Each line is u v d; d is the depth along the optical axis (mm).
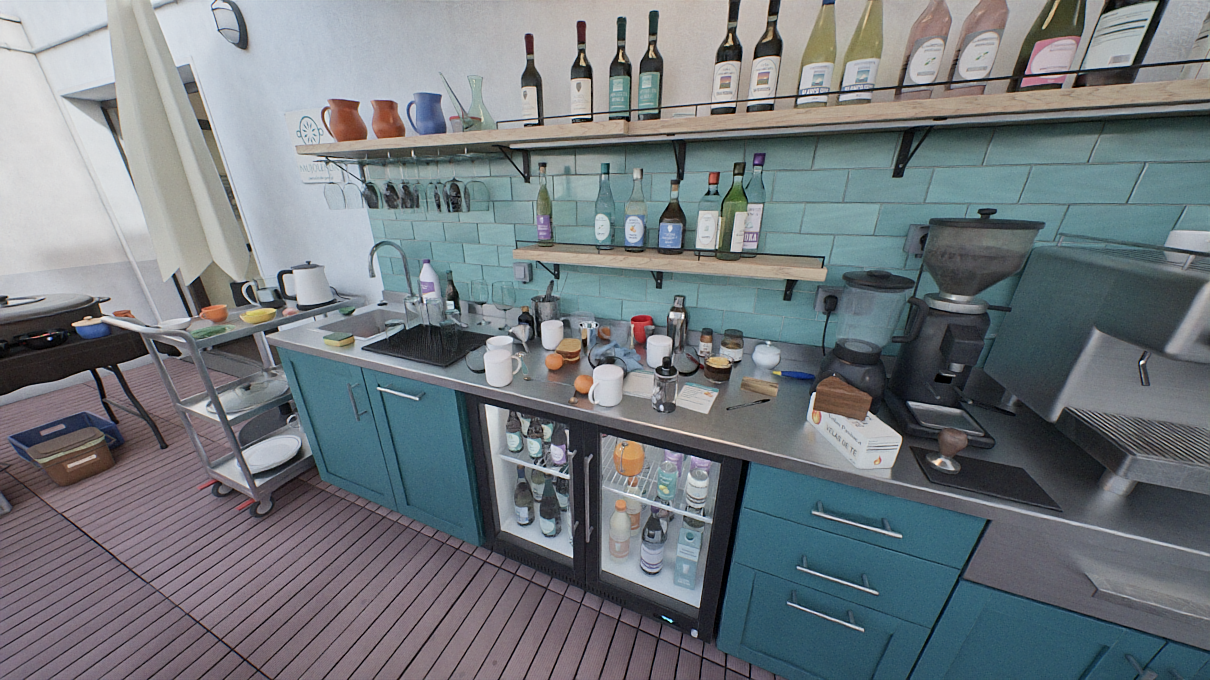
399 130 1500
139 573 1521
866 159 1068
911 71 877
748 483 929
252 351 3647
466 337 1534
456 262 1792
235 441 1610
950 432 773
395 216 1839
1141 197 893
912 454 849
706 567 1110
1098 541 668
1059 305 863
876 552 859
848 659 1000
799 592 980
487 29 1372
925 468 798
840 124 916
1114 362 773
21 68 2628
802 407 1035
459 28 1411
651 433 967
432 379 1238
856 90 865
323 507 1837
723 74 1023
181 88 1719
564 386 1151
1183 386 746
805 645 1040
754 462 903
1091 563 701
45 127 2747
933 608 851
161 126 1701
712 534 1056
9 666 1224
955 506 741
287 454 1906
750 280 1298
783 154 1140
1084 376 799
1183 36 803
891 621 904
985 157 974
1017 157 950
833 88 1053
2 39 2549
